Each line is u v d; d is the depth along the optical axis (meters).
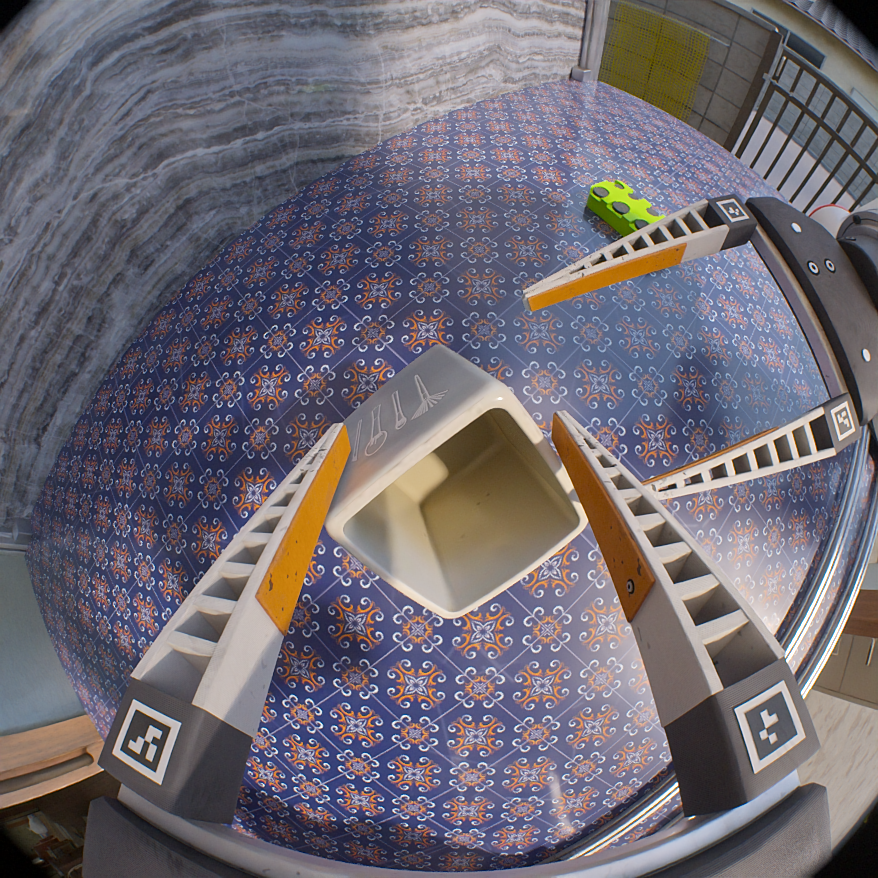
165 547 0.303
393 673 0.255
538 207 0.373
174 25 0.104
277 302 0.368
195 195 0.316
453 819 0.199
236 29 0.157
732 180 0.385
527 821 0.189
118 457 0.341
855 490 0.209
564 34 0.378
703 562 0.056
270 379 0.341
